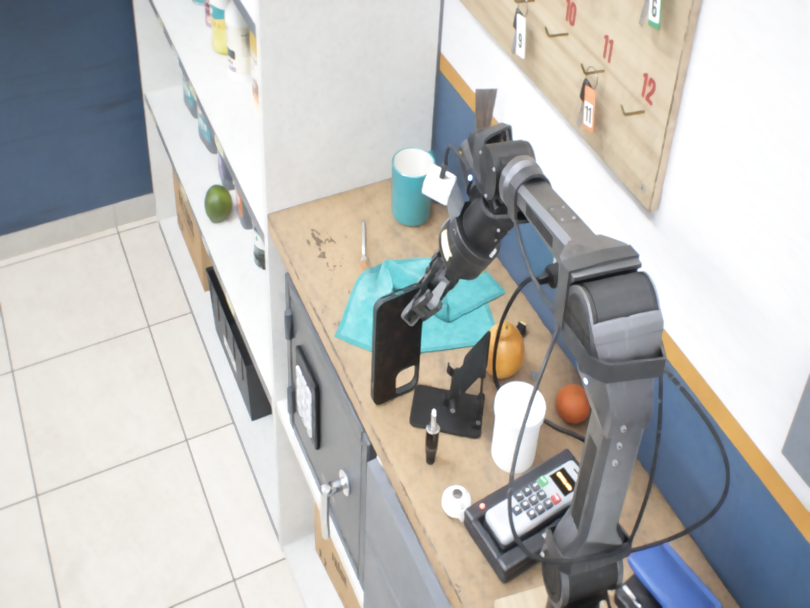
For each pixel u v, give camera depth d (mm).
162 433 2563
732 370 1176
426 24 1682
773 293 1082
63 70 2758
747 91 1054
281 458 2079
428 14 1673
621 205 1321
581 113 1301
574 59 1323
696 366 1240
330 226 1713
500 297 1621
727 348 1176
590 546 1053
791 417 1095
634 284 943
